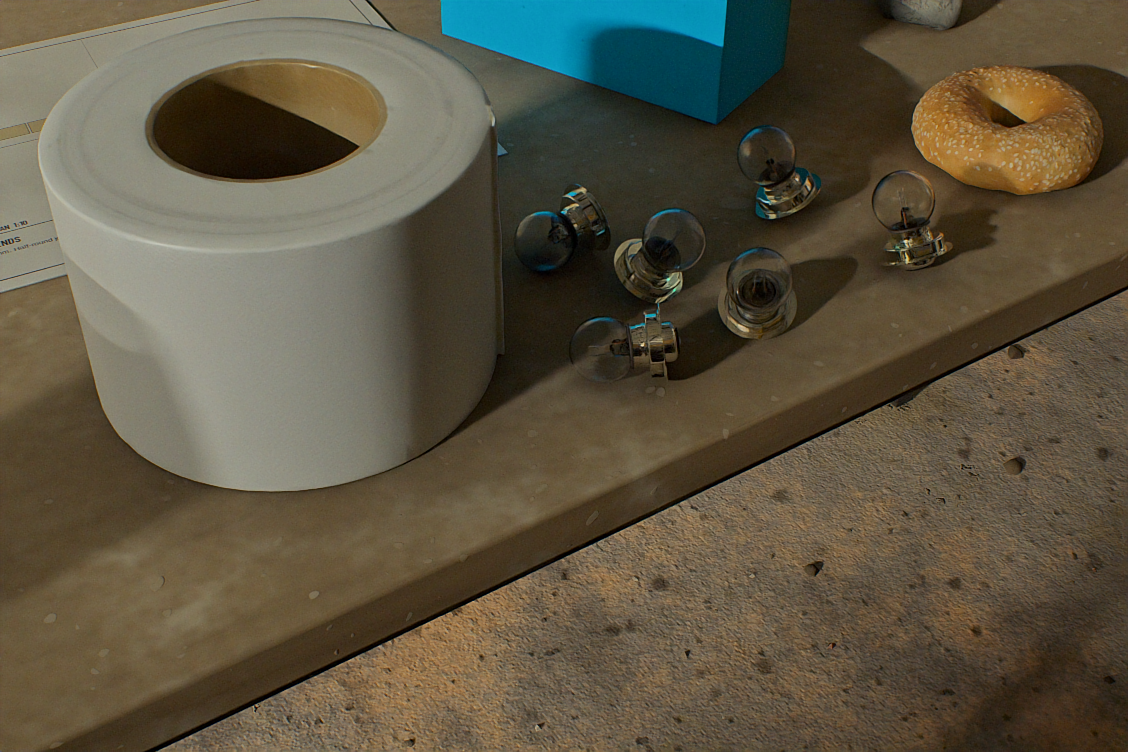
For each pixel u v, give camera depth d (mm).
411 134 506
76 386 567
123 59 545
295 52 549
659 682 1395
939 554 1521
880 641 1434
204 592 489
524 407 559
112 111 516
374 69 540
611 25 718
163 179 483
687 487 554
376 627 498
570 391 566
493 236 544
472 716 1365
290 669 486
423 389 521
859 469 1616
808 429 578
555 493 525
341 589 490
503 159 692
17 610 483
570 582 1490
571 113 724
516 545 516
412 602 502
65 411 557
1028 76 698
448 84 533
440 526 512
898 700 1380
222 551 503
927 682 1396
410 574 496
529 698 1380
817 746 1341
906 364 592
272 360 485
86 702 455
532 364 579
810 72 756
